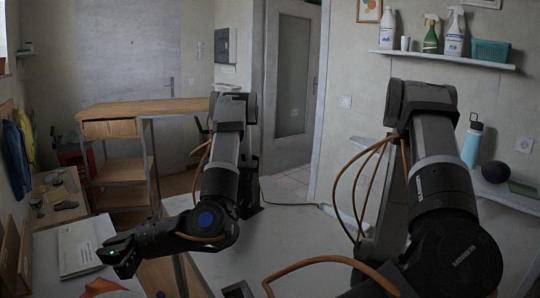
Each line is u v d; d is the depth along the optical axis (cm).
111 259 40.0
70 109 218.2
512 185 91.6
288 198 89.2
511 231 106.6
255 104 51.6
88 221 70.9
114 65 232.3
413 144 25.0
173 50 265.5
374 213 179.1
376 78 159.6
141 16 233.9
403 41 130.7
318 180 216.3
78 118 160.0
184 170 318.2
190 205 83.1
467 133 111.1
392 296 12.4
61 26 191.5
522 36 88.5
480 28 103.9
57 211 119.9
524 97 94.3
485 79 108.4
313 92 318.4
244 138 64.4
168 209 80.1
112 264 38.4
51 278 49.6
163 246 37.2
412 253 17.1
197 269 57.9
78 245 60.3
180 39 269.1
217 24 285.2
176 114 176.6
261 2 238.2
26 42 167.8
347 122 184.2
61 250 57.4
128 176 189.1
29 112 166.3
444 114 24.9
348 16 164.1
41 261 54.0
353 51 168.1
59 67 201.3
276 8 250.5
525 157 98.1
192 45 280.9
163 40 256.0
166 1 244.6
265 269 57.6
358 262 15.3
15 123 99.4
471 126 109.0
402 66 144.1
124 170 199.0
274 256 61.9
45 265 53.0
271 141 297.3
